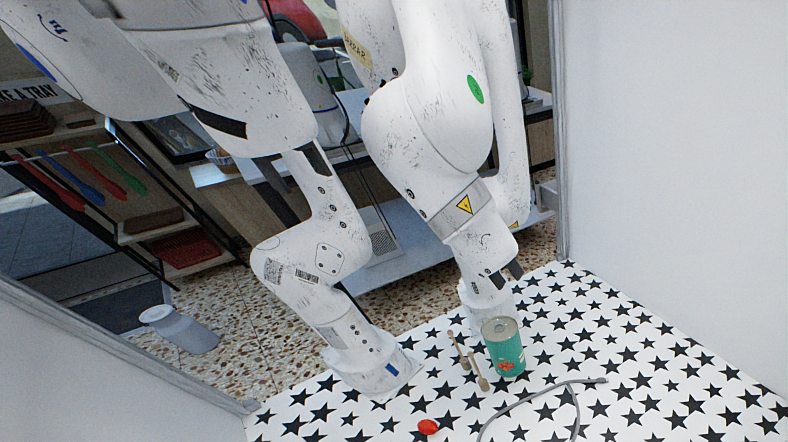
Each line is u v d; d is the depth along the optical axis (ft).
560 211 2.492
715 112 1.372
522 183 1.575
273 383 5.837
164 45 0.529
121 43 0.800
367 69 0.849
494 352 1.856
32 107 5.228
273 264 1.286
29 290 1.163
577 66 1.737
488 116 0.819
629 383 2.033
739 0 1.125
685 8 1.250
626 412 1.908
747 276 1.682
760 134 1.297
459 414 1.913
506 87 1.262
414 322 6.738
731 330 1.957
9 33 0.733
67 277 7.055
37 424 0.962
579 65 1.725
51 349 1.156
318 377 2.090
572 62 1.746
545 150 10.651
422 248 6.961
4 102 5.346
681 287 2.063
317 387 2.043
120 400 1.268
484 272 1.141
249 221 7.278
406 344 2.254
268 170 0.727
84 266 7.104
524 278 2.682
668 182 1.719
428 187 0.890
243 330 6.656
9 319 1.094
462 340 2.270
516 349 1.888
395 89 0.758
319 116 4.194
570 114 1.953
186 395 1.623
